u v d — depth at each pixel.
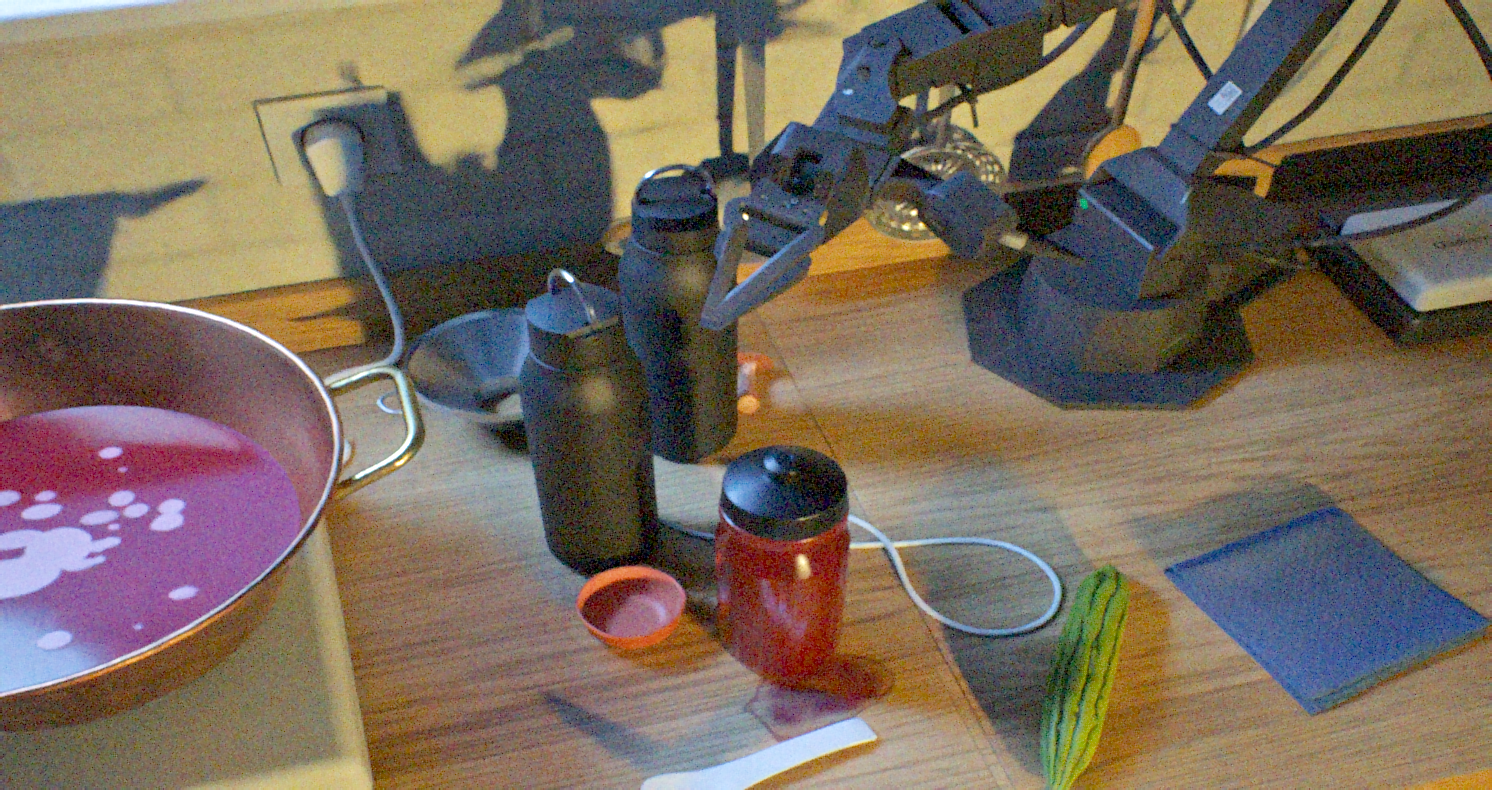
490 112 1.086
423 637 0.993
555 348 0.861
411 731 0.938
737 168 1.186
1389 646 0.983
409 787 0.909
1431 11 1.243
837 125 0.886
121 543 0.896
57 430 0.967
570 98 1.094
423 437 0.854
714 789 0.904
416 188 1.123
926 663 0.980
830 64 1.130
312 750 0.856
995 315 1.230
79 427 0.969
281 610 0.930
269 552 0.892
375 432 1.136
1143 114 1.252
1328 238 1.141
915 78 0.912
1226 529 1.069
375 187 1.113
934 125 1.203
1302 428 1.146
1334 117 1.312
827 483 0.847
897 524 1.070
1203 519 1.076
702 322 0.860
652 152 1.152
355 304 1.177
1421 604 1.012
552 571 1.036
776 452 0.841
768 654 0.936
